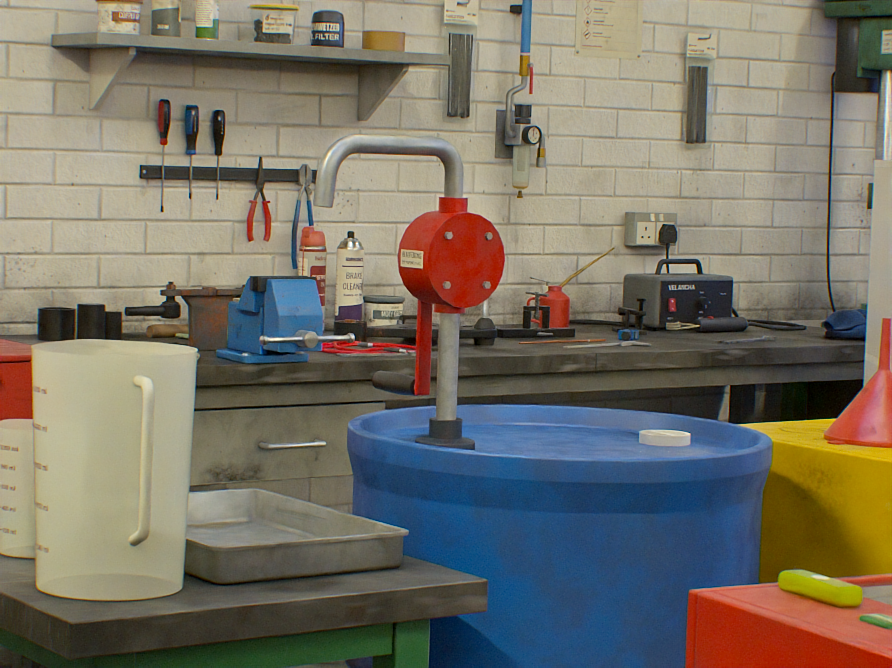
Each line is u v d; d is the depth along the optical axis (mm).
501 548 2773
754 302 6059
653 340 5186
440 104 5401
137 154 4939
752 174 6014
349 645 2580
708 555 2833
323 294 5089
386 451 2857
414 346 4729
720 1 5894
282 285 4268
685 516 2803
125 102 4910
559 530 2759
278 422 4412
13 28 4743
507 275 5563
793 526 3189
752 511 2917
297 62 5157
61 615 2346
